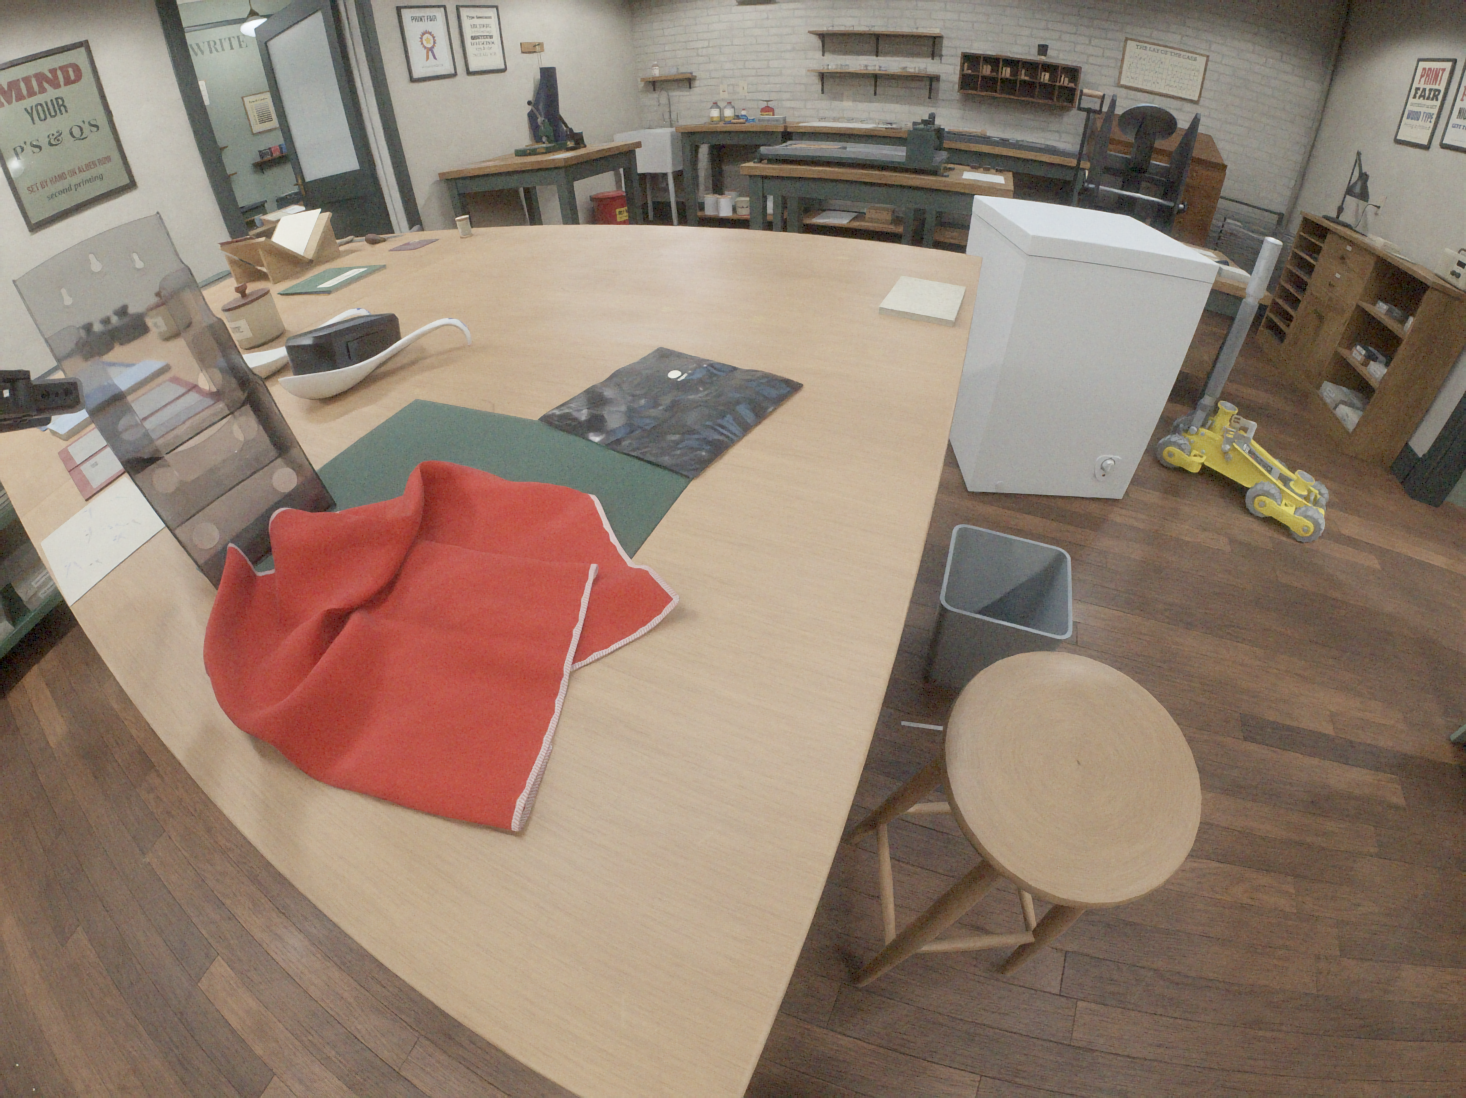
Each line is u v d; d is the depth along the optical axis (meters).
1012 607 1.315
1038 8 2.869
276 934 0.828
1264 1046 0.608
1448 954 0.591
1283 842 0.884
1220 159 2.715
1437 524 1.598
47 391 0.203
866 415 0.458
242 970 0.760
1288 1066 0.568
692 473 0.398
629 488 0.393
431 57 2.512
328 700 0.247
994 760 0.495
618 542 0.350
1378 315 1.753
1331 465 1.914
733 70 3.962
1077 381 1.477
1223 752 1.065
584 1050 0.157
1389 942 0.661
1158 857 0.404
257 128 4.301
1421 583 1.372
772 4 3.494
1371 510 1.679
